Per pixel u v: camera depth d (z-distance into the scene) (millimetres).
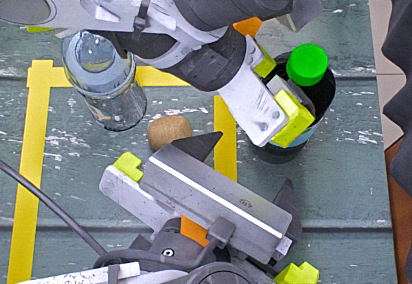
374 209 557
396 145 725
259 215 291
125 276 259
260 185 566
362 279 536
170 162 302
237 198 297
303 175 569
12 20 261
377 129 583
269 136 328
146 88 601
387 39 587
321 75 388
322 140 580
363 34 618
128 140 583
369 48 612
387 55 603
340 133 582
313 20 624
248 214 288
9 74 609
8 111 595
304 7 325
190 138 386
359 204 559
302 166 572
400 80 1413
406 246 693
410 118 554
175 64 327
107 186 360
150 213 358
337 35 618
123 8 243
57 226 556
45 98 599
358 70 604
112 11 247
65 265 544
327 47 613
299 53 388
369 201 560
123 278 260
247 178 569
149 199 348
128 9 243
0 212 561
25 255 548
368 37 616
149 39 303
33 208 562
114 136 585
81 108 595
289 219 298
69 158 578
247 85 348
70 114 593
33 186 279
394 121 582
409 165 517
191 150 375
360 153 575
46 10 248
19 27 627
